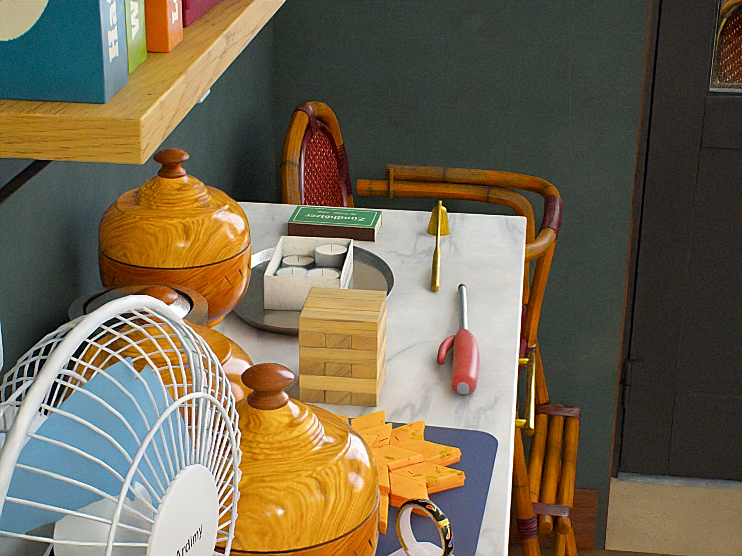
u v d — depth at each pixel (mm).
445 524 1044
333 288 1420
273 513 900
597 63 2376
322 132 2227
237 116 2164
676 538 2758
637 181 2723
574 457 2295
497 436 1330
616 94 2392
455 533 1173
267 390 925
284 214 1881
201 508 732
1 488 626
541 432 2366
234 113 2141
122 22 869
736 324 2823
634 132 2412
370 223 1796
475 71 2405
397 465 1243
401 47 2405
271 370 934
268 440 924
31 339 1310
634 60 2367
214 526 754
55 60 838
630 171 2438
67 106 840
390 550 1149
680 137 2684
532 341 2210
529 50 2381
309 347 1364
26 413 640
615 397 2599
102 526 709
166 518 694
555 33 2366
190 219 1355
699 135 2679
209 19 1062
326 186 2220
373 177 2496
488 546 1160
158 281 1352
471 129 2443
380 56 2415
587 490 2666
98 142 827
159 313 746
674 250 2768
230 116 2114
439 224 1757
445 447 1279
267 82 2391
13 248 1251
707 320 2827
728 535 2771
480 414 1370
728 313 2816
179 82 901
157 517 689
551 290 2536
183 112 915
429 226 1820
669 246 2767
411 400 1395
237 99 2157
